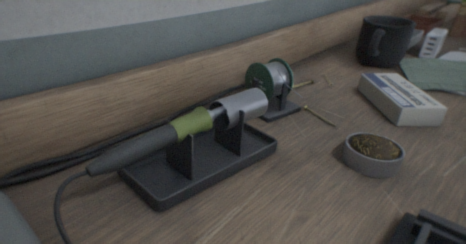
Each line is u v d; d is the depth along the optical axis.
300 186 0.378
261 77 0.499
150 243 0.300
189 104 0.520
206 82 0.532
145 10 0.439
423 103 0.513
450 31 0.948
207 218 0.328
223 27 0.557
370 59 0.714
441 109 0.504
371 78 0.588
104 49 0.416
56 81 0.388
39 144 0.371
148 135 0.333
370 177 0.402
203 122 0.361
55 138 0.382
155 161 0.393
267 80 0.491
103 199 0.343
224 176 0.374
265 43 0.615
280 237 0.315
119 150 0.316
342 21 0.822
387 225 0.339
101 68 0.421
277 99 0.547
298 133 0.476
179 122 0.349
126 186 0.360
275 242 0.310
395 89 0.552
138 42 0.447
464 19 0.927
